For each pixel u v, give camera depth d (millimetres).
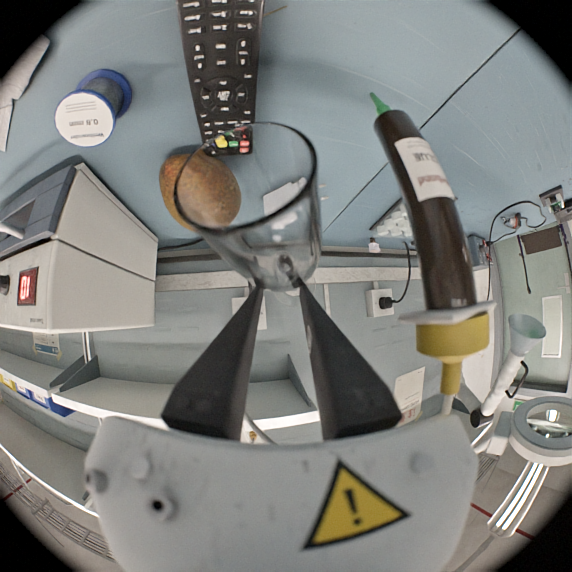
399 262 576
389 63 61
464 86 51
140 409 250
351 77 81
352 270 514
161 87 71
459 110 78
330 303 511
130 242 224
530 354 868
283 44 57
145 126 101
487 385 1307
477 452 123
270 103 110
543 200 119
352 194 258
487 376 1339
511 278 1198
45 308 78
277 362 466
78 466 195
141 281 261
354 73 77
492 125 72
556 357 516
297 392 372
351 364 67
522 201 164
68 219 98
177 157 134
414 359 543
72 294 111
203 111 95
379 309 497
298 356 477
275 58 68
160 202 225
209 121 106
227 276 452
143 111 85
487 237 385
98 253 152
